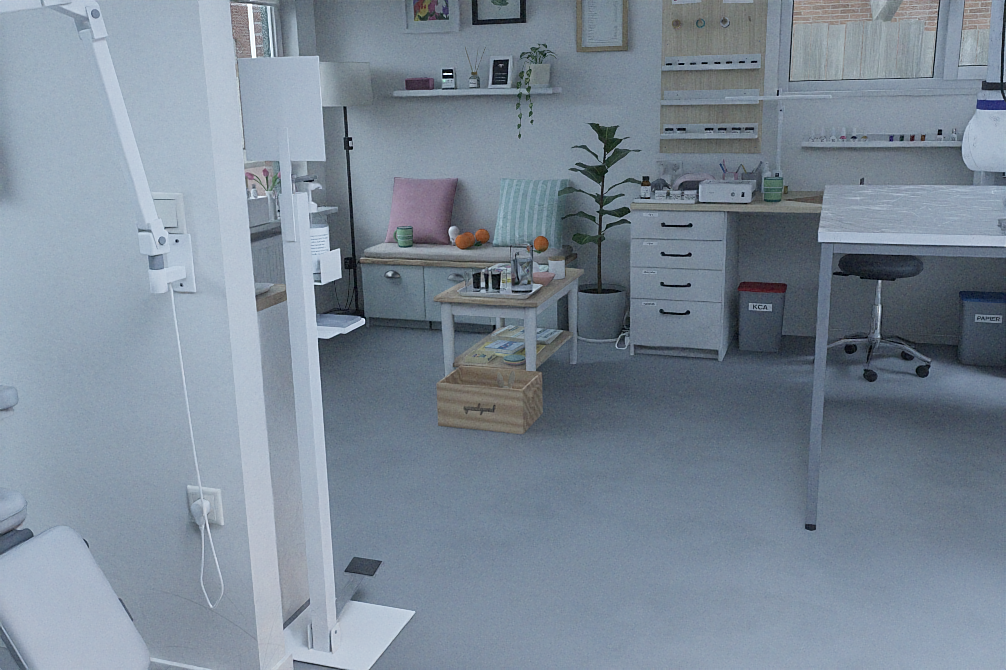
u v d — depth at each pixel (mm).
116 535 2213
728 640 2361
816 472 2877
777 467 3405
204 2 1840
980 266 4793
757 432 3747
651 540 2882
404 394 4305
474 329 5375
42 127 2009
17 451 2251
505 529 2974
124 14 1881
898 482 3259
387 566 2761
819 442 2853
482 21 5276
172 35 1858
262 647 2169
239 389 2022
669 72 5045
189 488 2099
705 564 2733
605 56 5145
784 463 3439
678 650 2324
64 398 2166
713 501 3140
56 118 1992
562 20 5174
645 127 5164
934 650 2306
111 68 1760
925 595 2549
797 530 2927
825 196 3502
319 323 2239
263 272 5130
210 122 1878
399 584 2659
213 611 2171
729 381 4389
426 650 2346
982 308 4475
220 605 2160
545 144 5365
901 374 4439
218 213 1919
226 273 1955
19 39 1976
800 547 2821
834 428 3773
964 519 2980
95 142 1975
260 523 2129
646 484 3284
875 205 3224
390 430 3856
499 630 2424
